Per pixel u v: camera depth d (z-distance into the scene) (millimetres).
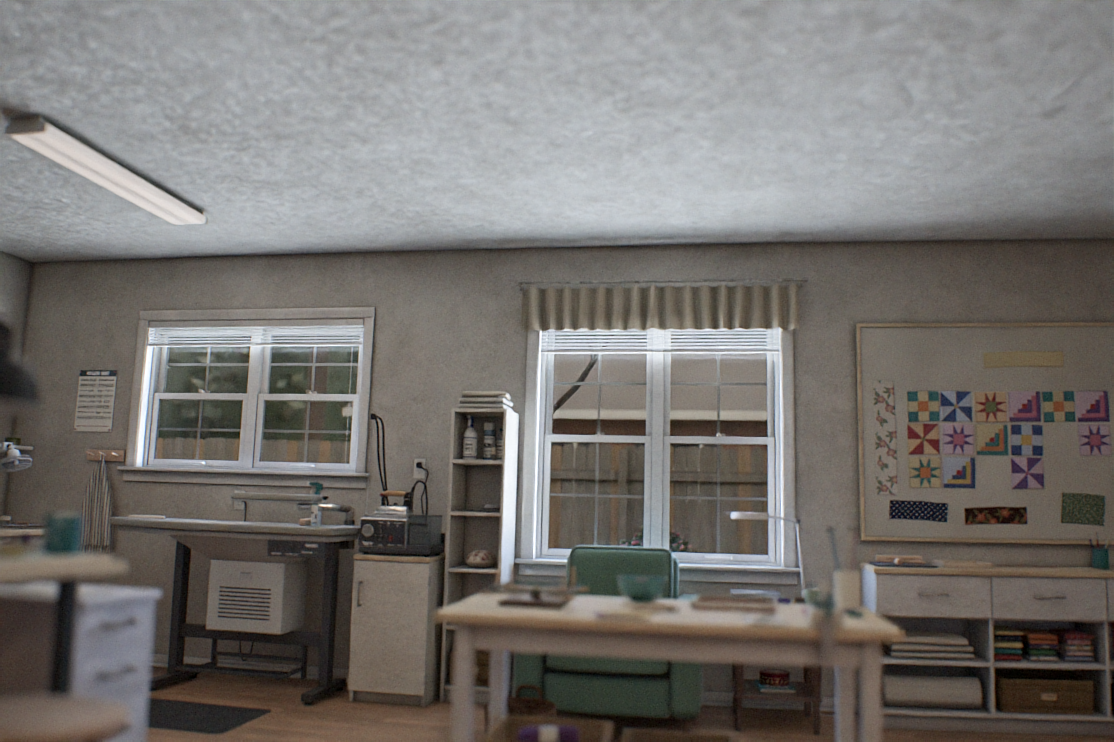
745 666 4645
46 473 5509
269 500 4962
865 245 4888
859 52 2852
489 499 4973
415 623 4469
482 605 2684
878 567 4241
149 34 2836
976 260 4775
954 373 4672
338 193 4343
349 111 3408
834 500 4703
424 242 5146
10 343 1793
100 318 5617
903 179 3948
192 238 5158
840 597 2793
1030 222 4463
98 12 2699
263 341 5413
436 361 5192
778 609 2755
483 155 3824
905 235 4756
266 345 5396
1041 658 4105
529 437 5015
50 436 5545
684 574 4758
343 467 5265
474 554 4687
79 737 1471
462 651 2528
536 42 2860
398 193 4326
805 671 4429
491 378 5121
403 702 4473
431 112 3405
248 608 4572
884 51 2839
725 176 3990
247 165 3990
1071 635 4100
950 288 4775
